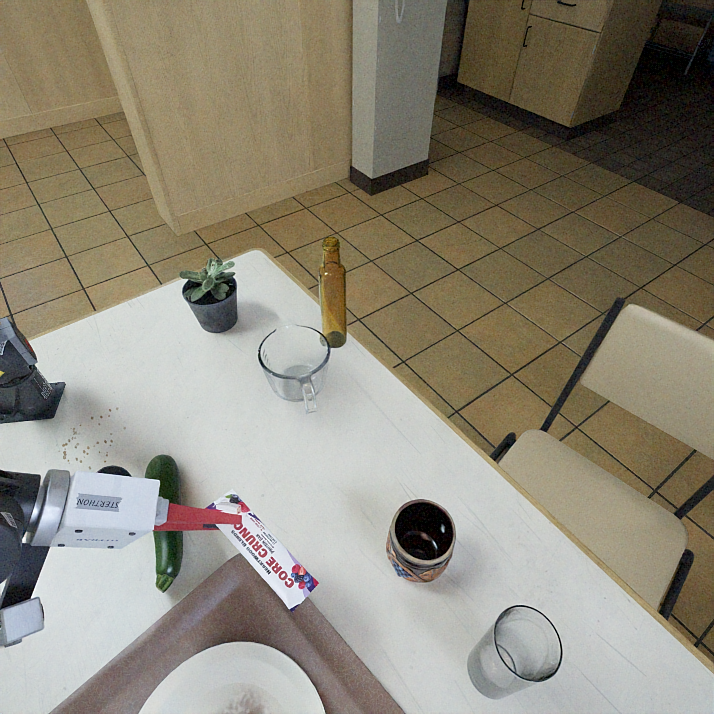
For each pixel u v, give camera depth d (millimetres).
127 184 2873
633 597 643
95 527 409
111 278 2269
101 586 644
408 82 2488
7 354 739
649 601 919
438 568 605
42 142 3247
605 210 2732
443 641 605
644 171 3059
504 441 1199
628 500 1057
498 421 1735
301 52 2314
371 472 764
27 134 3330
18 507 381
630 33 2995
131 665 571
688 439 973
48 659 587
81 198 2757
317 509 721
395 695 566
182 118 2170
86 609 625
